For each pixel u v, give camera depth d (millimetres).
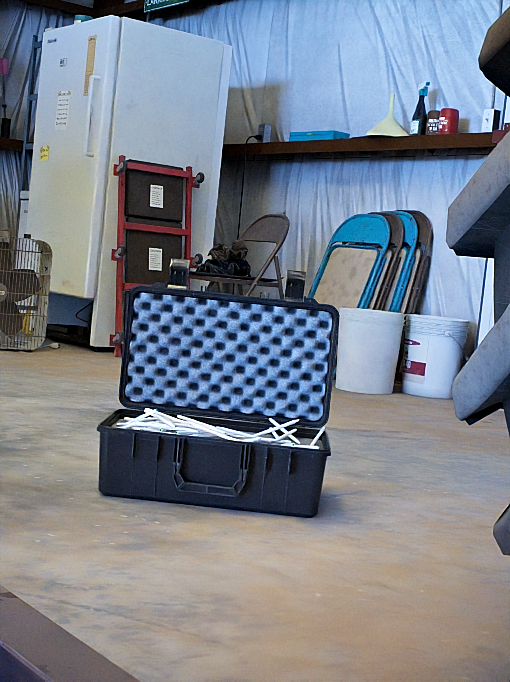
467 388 1158
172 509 2232
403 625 1634
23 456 2622
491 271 4794
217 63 5664
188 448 2264
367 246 5501
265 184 6480
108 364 4936
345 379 4865
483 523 2403
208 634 1507
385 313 4794
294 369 2554
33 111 7789
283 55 6365
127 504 2235
